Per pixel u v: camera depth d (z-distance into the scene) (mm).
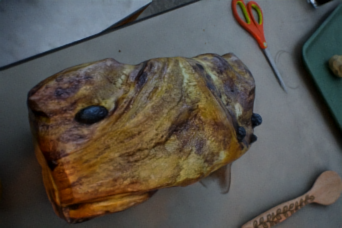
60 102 178
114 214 306
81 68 189
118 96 190
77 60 317
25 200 262
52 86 178
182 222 352
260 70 508
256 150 458
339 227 550
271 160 474
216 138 226
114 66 199
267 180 459
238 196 415
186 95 211
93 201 185
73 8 456
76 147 174
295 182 500
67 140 175
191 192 369
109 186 182
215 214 384
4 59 384
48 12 432
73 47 318
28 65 287
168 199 348
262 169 457
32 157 272
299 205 469
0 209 250
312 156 547
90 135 177
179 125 206
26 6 415
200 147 213
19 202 259
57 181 181
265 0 564
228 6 493
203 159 215
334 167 585
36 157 274
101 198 184
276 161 481
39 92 176
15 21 402
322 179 534
